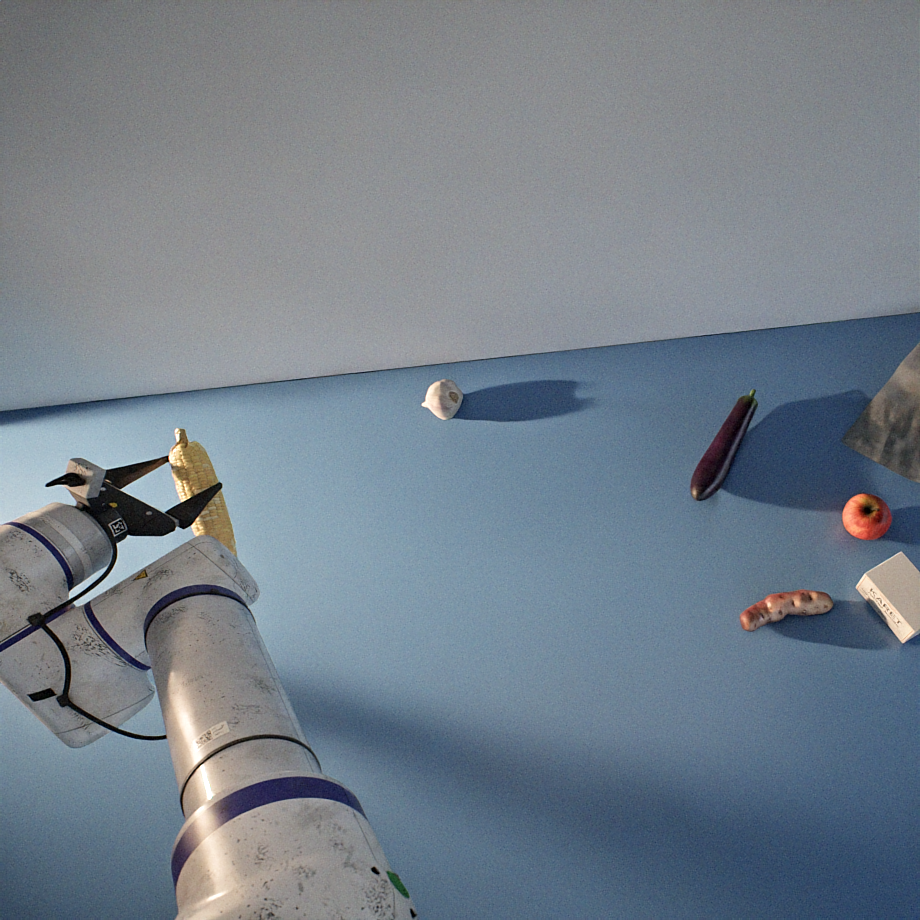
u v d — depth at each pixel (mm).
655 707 1356
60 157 1061
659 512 1478
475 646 1390
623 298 1472
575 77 1051
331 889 579
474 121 1092
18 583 977
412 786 1310
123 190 1121
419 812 1296
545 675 1374
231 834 627
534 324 1508
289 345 1473
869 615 1413
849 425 1542
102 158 1070
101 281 1271
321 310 1398
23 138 1029
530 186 1207
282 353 1492
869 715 1353
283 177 1135
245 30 940
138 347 1425
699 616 1411
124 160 1077
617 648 1390
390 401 1554
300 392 1560
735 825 1292
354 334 1468
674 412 1549
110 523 1082
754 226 1345
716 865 1272
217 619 915
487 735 1339
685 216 1304
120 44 936
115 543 1038
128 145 1058
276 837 618
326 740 1334
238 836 623
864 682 1372
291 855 603
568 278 1404
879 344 1604
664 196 1259
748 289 1494
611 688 1367
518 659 1383
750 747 1334
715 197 1274
